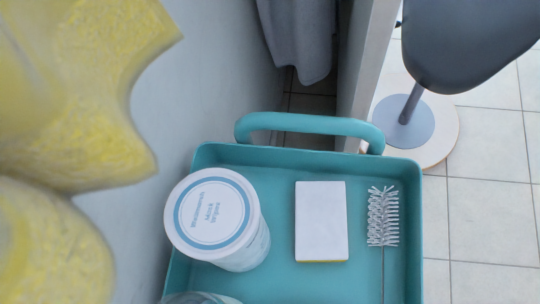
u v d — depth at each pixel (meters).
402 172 0.493
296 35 0.782
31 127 0.122
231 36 0.665
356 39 0.628
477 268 1.163
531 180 1.266
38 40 0.132
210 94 0.576
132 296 0.381
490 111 1.360
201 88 0.534
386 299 0.465
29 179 0.149
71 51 0.153
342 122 0.410
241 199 0.354
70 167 0.151
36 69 0.118
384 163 0.472
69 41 0.152
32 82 0.114
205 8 0.521
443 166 1.284
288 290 0.469
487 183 1.262
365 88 0.587
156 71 0.392
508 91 1.390
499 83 1.403
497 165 1.285
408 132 1.295
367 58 0.519
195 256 0.334
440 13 0.770
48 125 0.126
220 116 0.641
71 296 0.132
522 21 0.785
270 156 0.485
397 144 1.279
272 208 0.506
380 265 0.480
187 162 0.504
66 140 0.136
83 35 0.160
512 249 1.184
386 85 1.364
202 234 0.342
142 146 0.169
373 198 0.496
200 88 0.530
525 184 1.261
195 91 0.511
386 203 0.484
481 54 0.787
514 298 1.132
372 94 0.602
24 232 0.112
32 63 0.117
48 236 0.122
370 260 0.482
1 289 0.103
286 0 0.757
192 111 0.506
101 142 0.148
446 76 0.777
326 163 0.490
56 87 0.125
